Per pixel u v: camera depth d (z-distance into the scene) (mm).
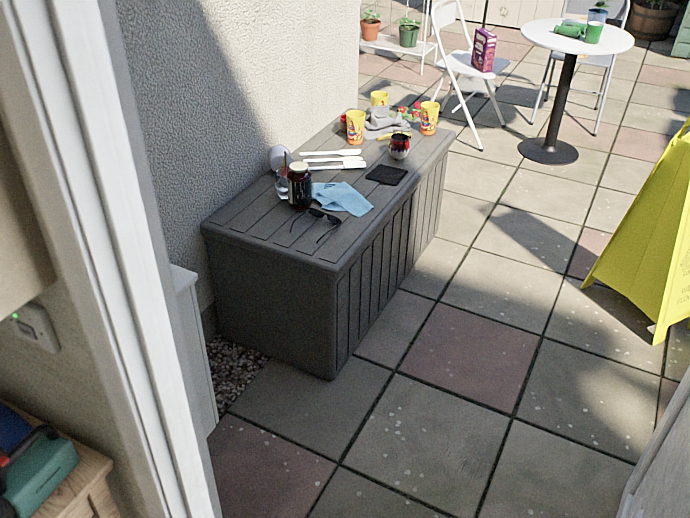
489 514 1847
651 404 2195
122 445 1060
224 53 1977
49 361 1007
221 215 2119
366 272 2200
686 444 1265
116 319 835
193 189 2042
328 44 2582
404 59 5048
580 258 2888
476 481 1937
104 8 666
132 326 870
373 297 2366
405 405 2174
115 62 702
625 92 4546
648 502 1447
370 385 2248
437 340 2437
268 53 2201
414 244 2683
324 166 2392
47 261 808
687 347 2427
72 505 1004
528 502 1881
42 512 987
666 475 1352
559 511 1859
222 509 1848
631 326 2521
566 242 2993
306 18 2363
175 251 2054
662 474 1409
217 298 2282
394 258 2466
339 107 2857
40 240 787
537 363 2347
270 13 2140
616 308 2609
